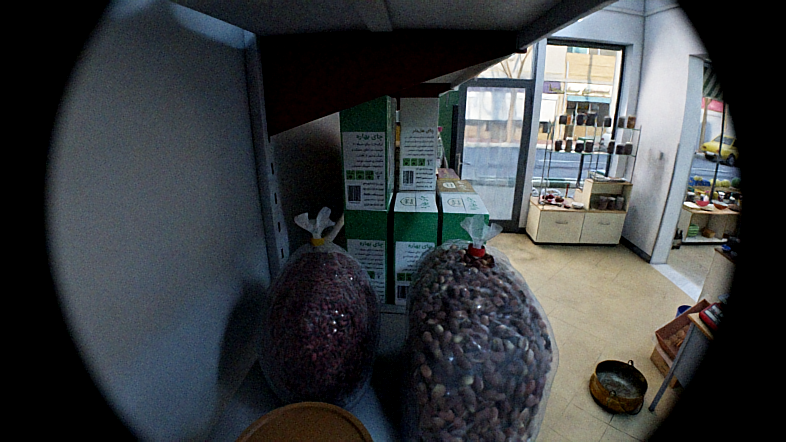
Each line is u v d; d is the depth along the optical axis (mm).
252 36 405
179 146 303
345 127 474
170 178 293
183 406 299
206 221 352
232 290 408
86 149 199
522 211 4318
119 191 233
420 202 553
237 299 420
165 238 288
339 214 980
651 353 2087
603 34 3511
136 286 250
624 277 3186
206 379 344
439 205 634
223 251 387
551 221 3876
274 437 205
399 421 341
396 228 515
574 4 234
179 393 296
